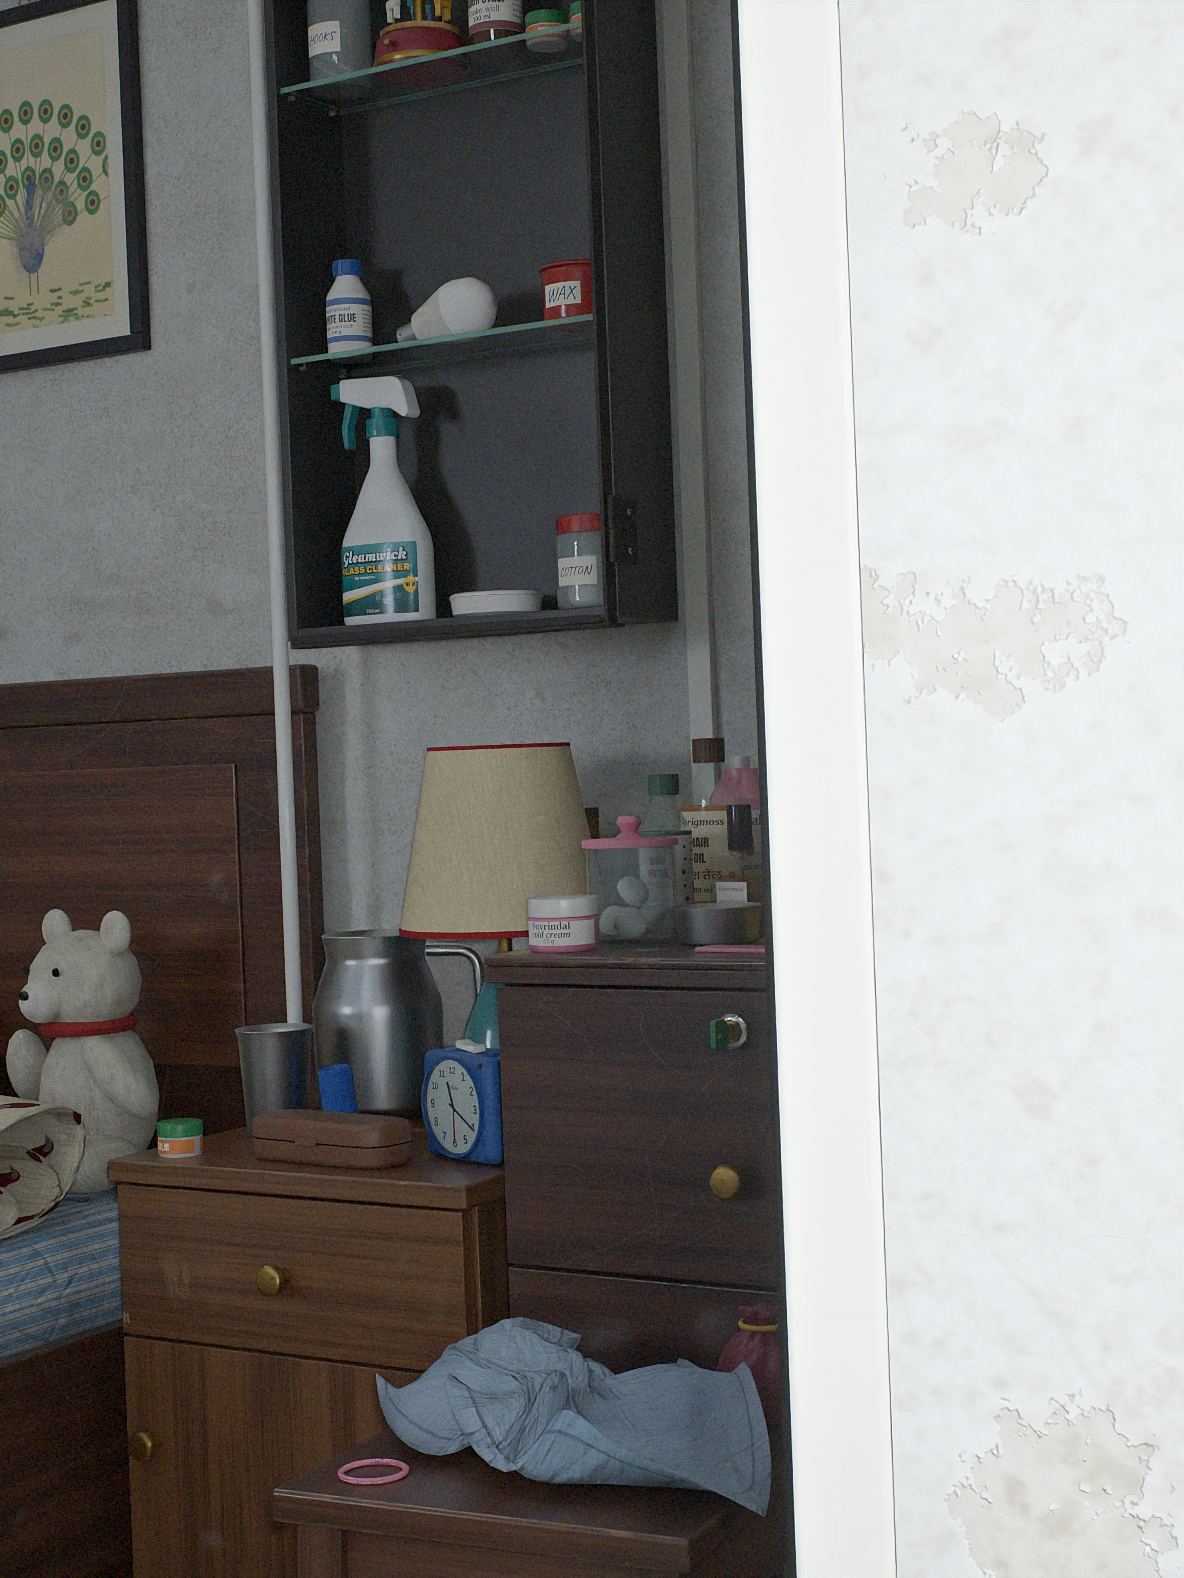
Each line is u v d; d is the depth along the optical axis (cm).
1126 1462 21.6
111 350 260.4
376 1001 226.6
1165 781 21.2
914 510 22.4
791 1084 23.3
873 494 22.6
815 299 23.0
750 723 222.9
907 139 22.3
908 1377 22.7
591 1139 183.9
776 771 23.3
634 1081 181.8
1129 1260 21.5
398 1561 154.1
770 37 23.1
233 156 252.9
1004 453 21.9
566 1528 146.5
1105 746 21.5
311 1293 201.1
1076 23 21.4
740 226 29.1
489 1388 160.8
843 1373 23.1
